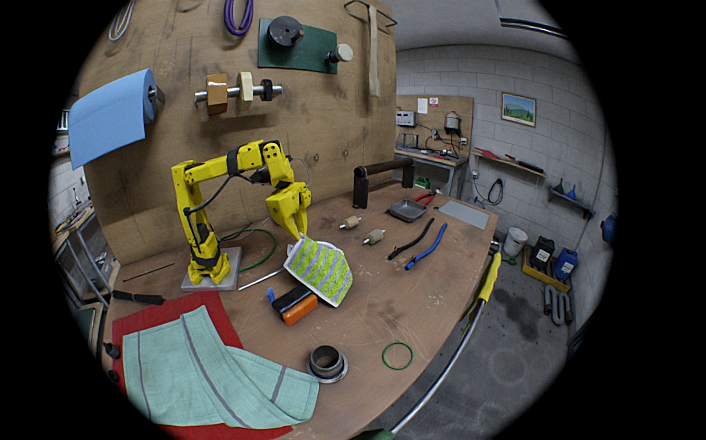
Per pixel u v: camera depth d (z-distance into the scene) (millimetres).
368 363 200
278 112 519
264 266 399
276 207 265
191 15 221
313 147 640
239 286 336
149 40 179
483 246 418
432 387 166
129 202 298
